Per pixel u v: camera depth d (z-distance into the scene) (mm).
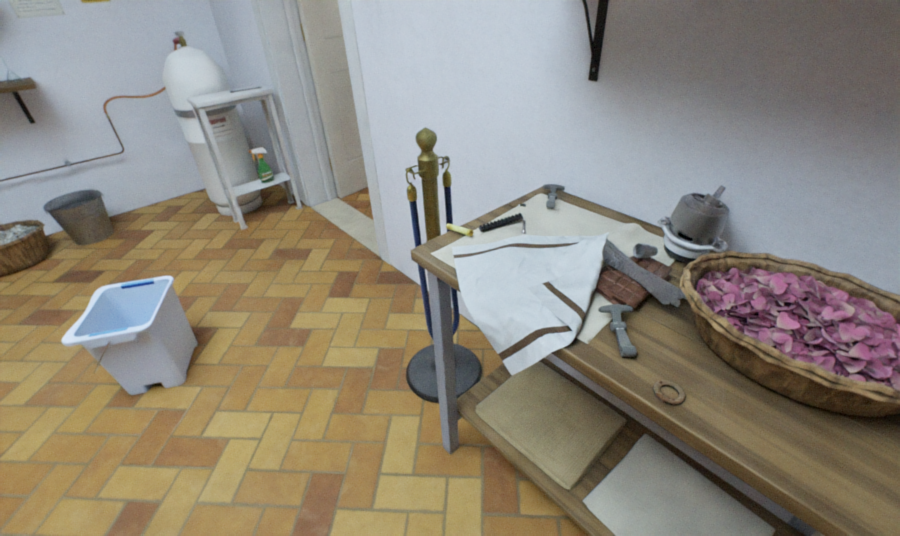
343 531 1255
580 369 727
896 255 766
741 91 840
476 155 1487
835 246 827
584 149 1156
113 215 2963
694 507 1077
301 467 1420
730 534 1017
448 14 1324
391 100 1734
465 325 1946
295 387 1693
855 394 562
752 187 893
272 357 1828
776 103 807
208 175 2717
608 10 965
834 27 709
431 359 1735
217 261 2446
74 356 1874
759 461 565
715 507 1065
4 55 2343
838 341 607
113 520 1304
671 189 1023
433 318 1120
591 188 1190
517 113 1278
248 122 3239
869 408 576
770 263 771
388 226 2203
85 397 1689
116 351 1550
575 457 1185
